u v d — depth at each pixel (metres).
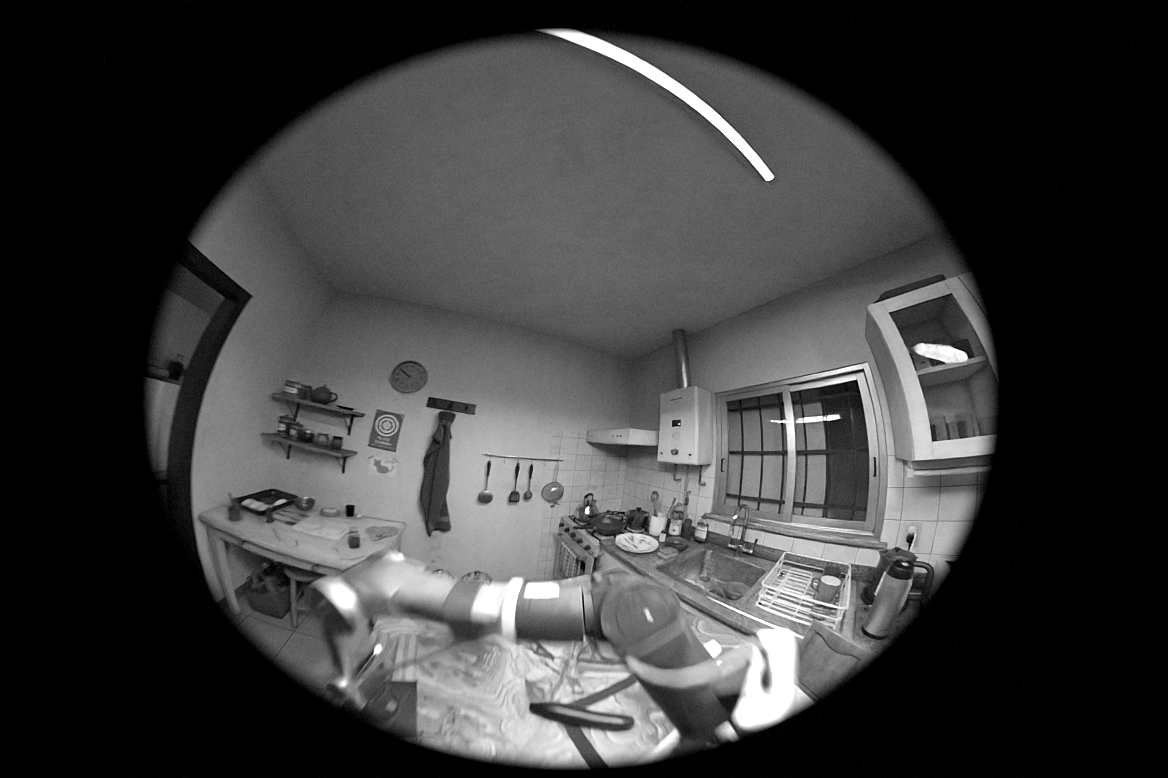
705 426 1.124
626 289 1.106
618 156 0.364
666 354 1.700
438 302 1.307
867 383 0.442
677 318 1.308
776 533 0.632
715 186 0.393
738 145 0.191
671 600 0.088
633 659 0.054
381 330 1.157
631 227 0.679
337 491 0.834
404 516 1.010
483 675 0.149
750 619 0.274
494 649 0.233
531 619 0.082
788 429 0.768
